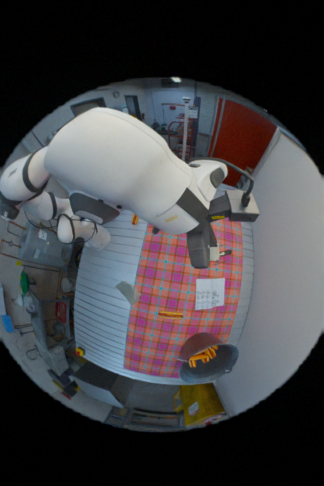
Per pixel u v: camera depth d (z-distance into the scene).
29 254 0.548
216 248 0.284
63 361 0.615
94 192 0.072
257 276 0.557
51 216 0.291
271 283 0.407
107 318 0.619
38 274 0.917
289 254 0.294
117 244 0.728
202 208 0.106
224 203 0.119
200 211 0.108
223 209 0.120
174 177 0.077
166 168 0.070
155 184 0.076
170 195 0.085
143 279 0.654
